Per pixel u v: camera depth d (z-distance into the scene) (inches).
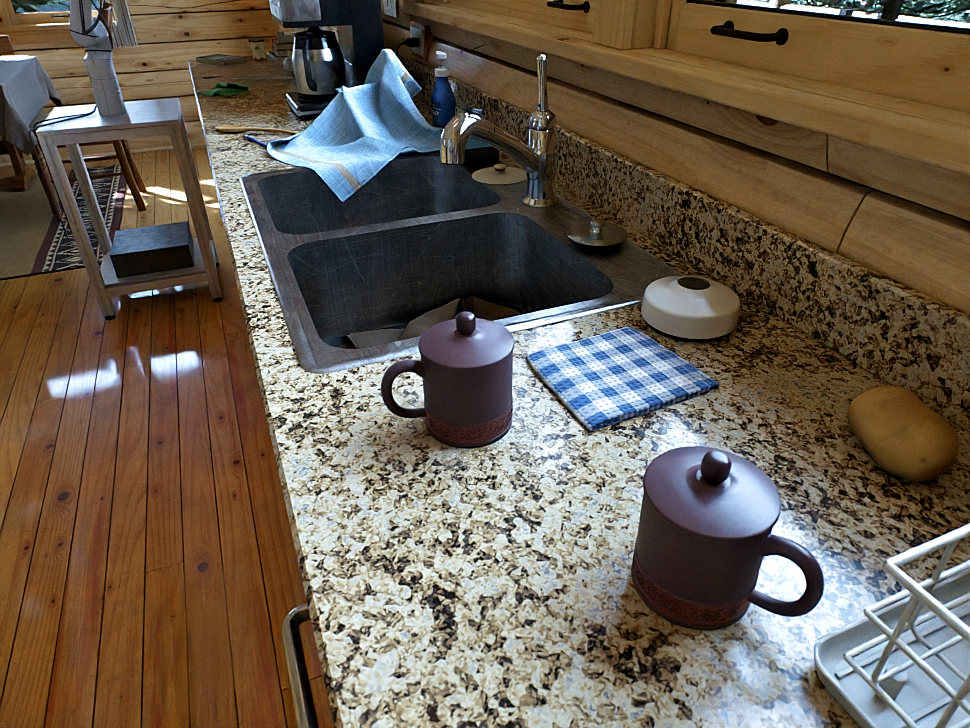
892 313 26.67
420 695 16.42
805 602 16.40
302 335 31.19
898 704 15.96
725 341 30.64
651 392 26.69
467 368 22.42
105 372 94.44
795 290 31.09
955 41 25.31
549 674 16.86
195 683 54.70
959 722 14.68
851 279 28.11
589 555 20.10
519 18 56.74
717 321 29.86
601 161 44.18
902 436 22.07
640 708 16.10
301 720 23.75
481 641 17.67
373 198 56.77
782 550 16.26
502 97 58.80
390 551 20.30
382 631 17.95
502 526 21.12
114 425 84.04
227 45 189.16
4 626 59.45
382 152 56.95
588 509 21.71
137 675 55.35
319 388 27.72
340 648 17.53
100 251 130.84
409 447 24.45
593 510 21.67
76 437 82.11
